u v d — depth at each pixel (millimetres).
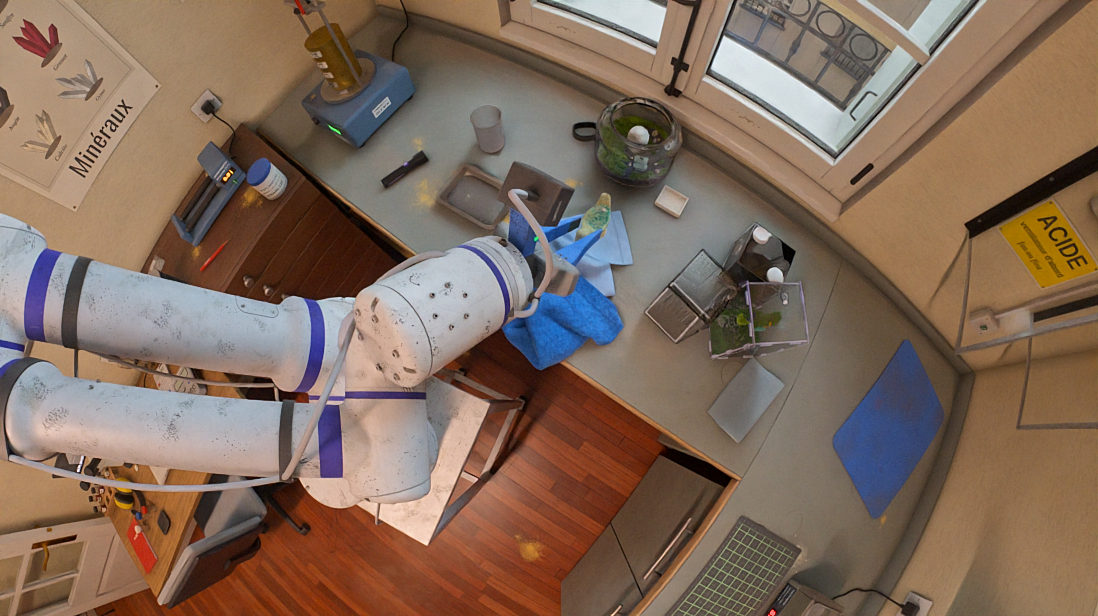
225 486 267
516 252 409
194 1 551
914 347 776
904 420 722
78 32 322
